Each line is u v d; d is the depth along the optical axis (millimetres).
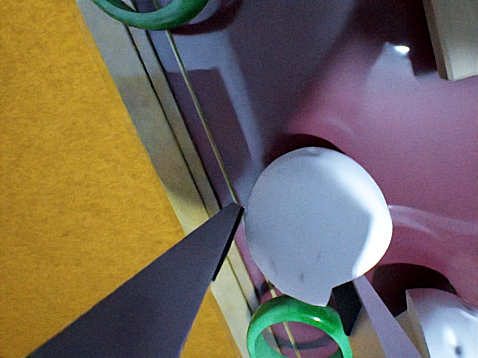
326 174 81
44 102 315
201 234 73
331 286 79
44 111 319
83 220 359
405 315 128
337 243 75
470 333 98
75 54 293
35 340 450
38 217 369
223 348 393
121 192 338
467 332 98
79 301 407
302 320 124
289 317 125
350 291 83
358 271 77
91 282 392
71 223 364
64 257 384
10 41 299
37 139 331
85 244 371
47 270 397
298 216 76
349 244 75
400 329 73
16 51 301
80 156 330
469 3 81
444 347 95
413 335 118
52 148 332
